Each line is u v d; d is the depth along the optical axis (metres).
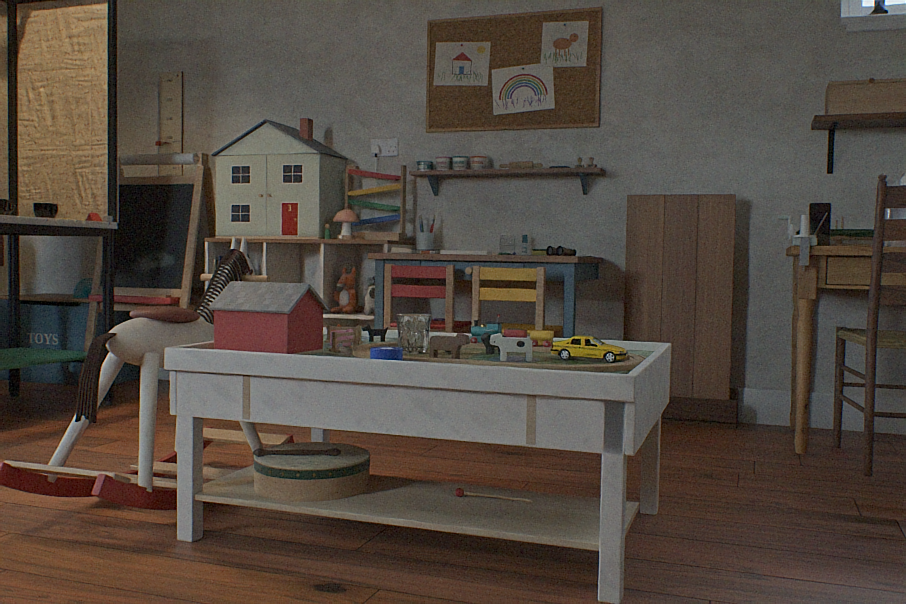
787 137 3.662
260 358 1.952
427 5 4.160
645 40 3.836
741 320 3.751
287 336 2.057
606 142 3.909
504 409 1.792
